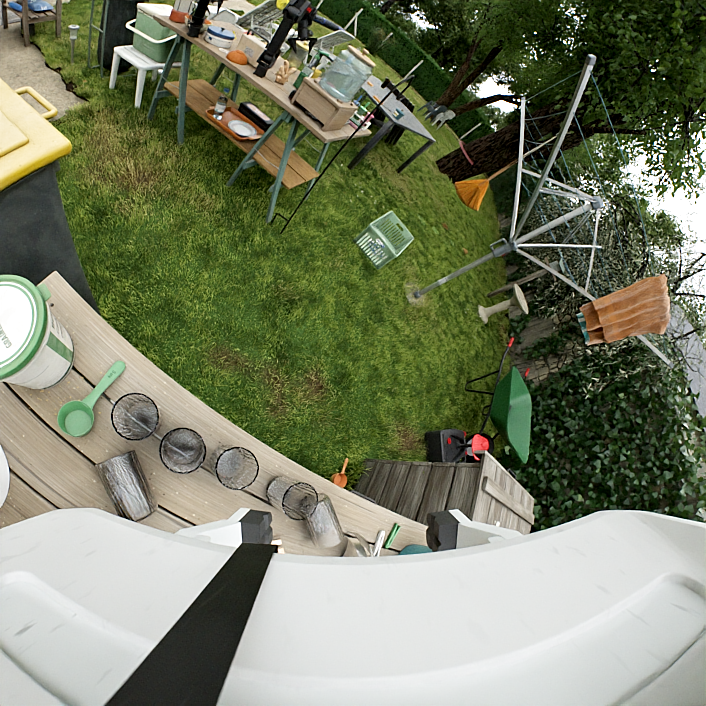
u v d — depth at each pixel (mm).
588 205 1156
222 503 369
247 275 1376
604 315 951
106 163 879
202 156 1330
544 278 4039
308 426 1374
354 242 2063
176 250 1127
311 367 1493
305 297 1601
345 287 1841
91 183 809
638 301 806
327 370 1559
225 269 1289
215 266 1250
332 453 1417
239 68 739
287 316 1481
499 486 923
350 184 2298
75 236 762
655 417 1618
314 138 2166
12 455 172
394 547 559
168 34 669
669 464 1260
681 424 1318
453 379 2469
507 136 3610
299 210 1778
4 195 165
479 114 10409
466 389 2510
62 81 583
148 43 686
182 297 1090
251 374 1232
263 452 445
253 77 782
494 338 3596
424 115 7370
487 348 3164
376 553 517
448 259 3240
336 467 1406
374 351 1834
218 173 1354
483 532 76
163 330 1016
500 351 3578
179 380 1015
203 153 1307
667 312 752
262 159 1284
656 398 1570
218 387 1126
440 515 95
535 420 2722
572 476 2028
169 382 372
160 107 1140
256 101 1774
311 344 1528
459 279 3313
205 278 1181
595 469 1752
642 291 782
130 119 950
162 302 1017
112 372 305
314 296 1650
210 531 71
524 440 2069
